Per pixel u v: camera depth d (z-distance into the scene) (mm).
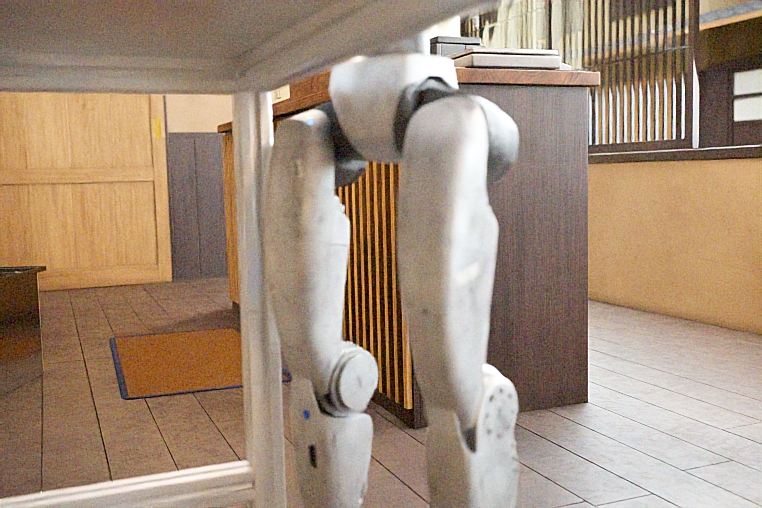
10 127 4681
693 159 3313
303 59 835
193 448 1932
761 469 1707
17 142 4700
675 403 2200
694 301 3362
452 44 2373
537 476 1699
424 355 897
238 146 1119
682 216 3396
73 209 4842
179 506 1112
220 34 909
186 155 5088
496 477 938
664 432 1961
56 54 1010
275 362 1149
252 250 1124
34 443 1997
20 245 4748
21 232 4745
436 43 2354
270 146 1123
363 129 969
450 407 905
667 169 3462
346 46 735
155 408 2279
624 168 3717
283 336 1061
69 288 4868
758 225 3037
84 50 996
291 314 1036
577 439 1925
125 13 782
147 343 3168
